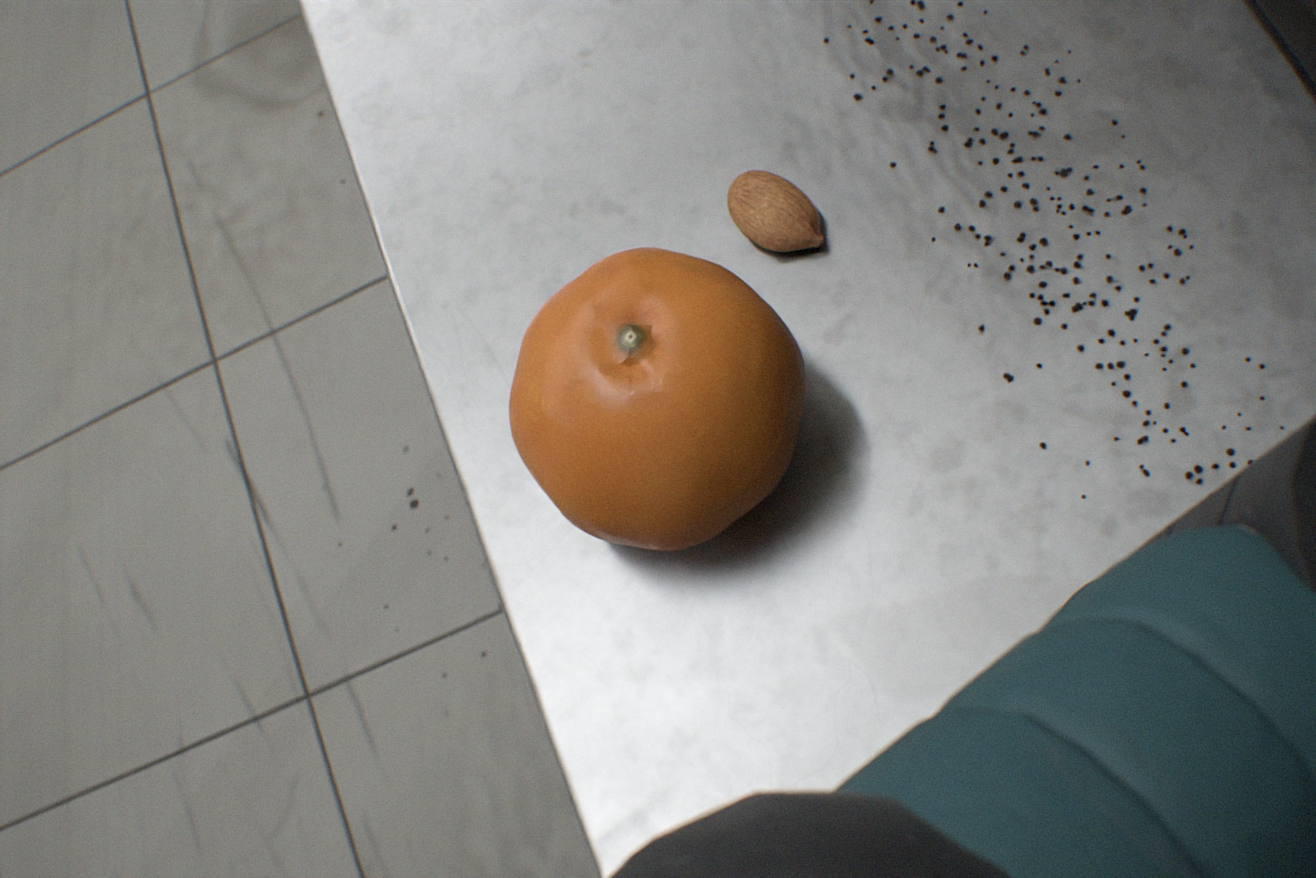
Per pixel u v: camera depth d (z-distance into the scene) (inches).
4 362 54.43
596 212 13.60
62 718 48.68
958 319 12.43
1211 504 2.65
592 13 14.39
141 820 46.74
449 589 47.00
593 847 11.65
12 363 54.31
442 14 14.83
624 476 10.82
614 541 11.54
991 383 12.18
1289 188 12.13
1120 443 11.75
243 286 52.85
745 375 10.78
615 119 13.90
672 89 13.87
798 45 13.72
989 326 12.35
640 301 10.98
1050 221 12.54
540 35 14.45
